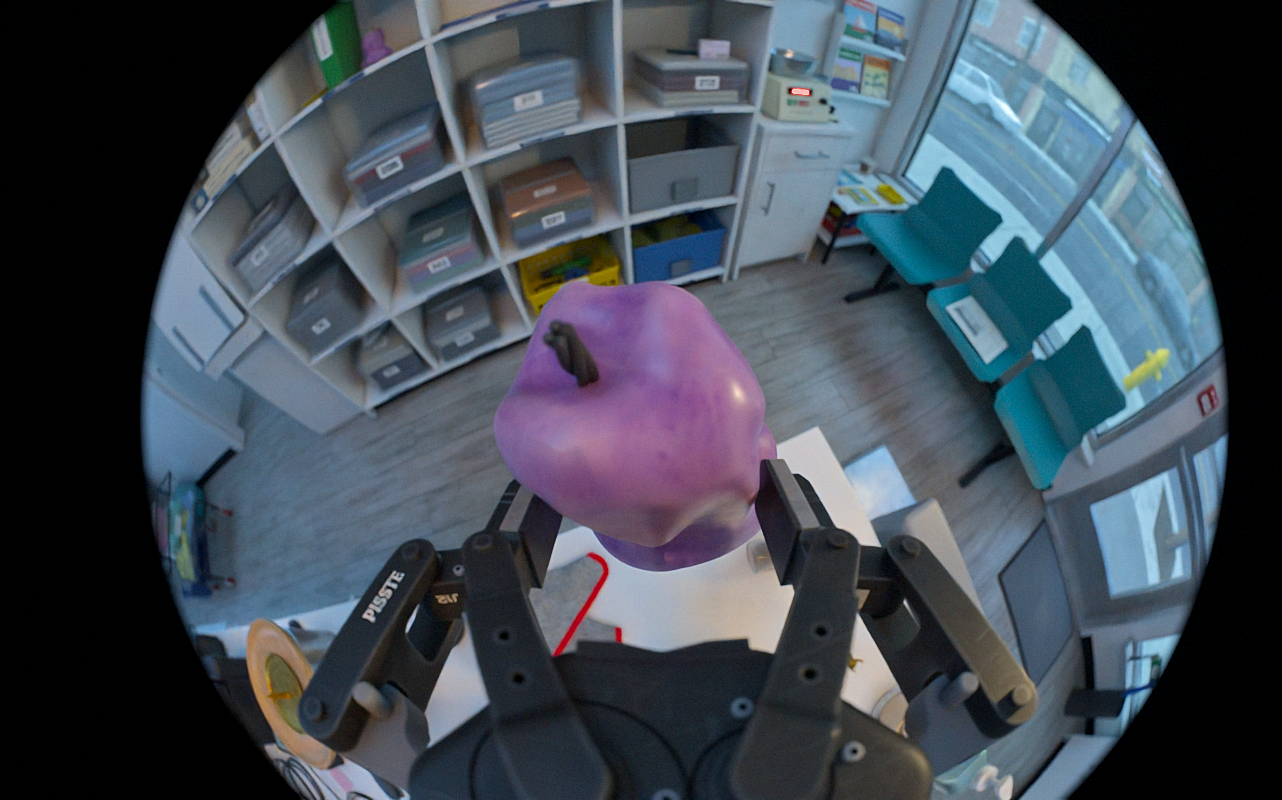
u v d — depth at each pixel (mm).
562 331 68
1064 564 1233
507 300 1576
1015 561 1257
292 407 1069
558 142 1119
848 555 76
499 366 1546
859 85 1211
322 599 1010
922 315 1826
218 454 1049
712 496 86
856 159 1733
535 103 694
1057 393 1085
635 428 74
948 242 1403
